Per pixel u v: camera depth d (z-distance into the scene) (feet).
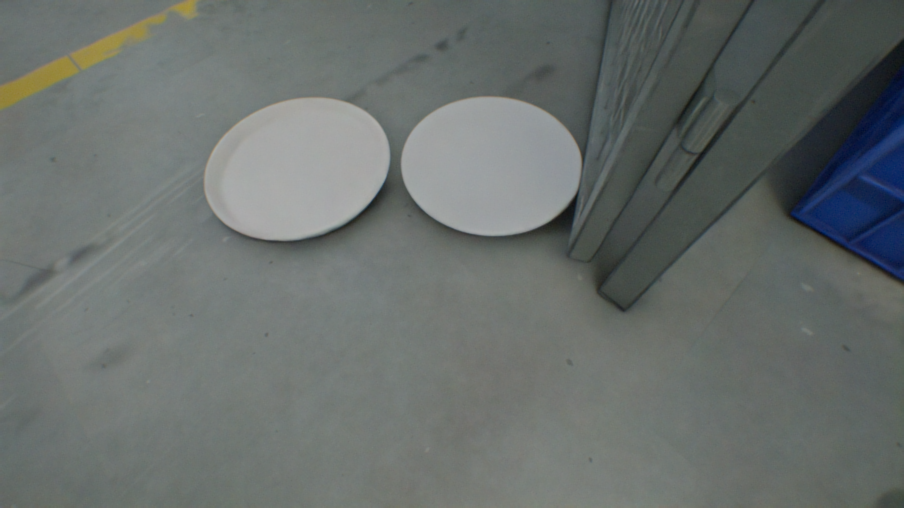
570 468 1.398
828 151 2.028
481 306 1.689
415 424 1.479
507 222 1.799
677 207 1.132
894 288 1.676
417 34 2.571
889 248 1.650
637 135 1.067
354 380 1.560
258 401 1.533
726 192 0.998
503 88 2.312
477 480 1.389
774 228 1.827
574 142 1.979
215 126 2.232
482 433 1.458
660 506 1.338
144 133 2.221
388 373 1.569
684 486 1.363
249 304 1.722
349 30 2.610
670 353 1.575
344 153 2.071
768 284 1.700
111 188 2.044
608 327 1.631
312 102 2.194
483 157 2.035
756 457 1.398
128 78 2.445
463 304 1.695
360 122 2.158
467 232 1.764
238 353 1.623
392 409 1.506
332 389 1.546
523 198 1.889
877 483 1.352
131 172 2.091
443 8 2.696
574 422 1.467
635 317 1.648
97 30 2.686
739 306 1.657
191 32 2.647
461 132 2.097
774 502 1.335
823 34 0.688
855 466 1.377
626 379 1.533
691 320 1.635
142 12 2.771
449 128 2.099
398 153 2.101
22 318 1.721
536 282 1.733
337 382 1.558
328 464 1.425
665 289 1.702
